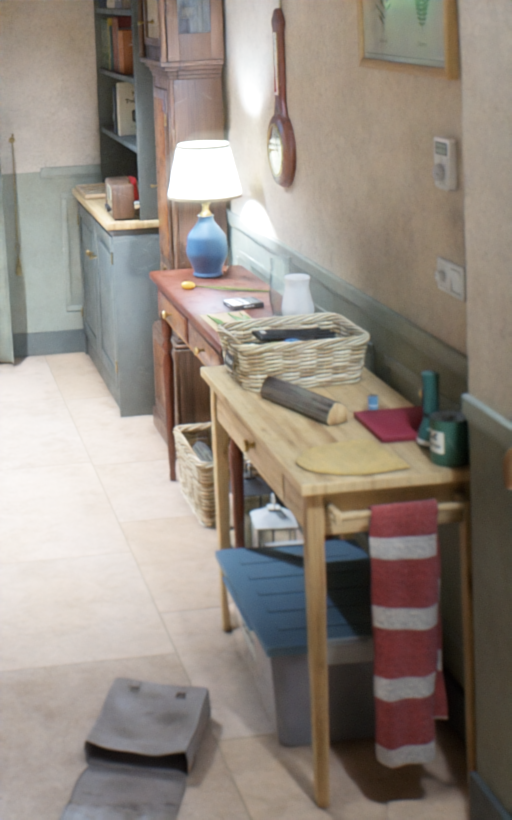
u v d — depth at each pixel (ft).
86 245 22.448
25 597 14.157
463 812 10.186
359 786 10.577
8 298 22.783
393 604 10.019
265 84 16.008
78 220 23.157
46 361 23.077
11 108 23.121
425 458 10.389
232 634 13.132
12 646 13.114
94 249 21.530
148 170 19.616
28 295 23.417
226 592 13.142
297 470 10.273
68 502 16.706
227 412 12.536
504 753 9.515
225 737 11.354
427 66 10.981
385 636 10.042
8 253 23.319
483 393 9.512
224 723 11.569
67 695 12.156
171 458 17.187
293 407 11.633
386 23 11.896
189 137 17.830
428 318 11.462
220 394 12.369
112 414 20.042
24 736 11.524
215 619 13.458
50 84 23.162
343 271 13.588
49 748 11.323
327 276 13.937
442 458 10.193
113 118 22.737
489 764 9.780
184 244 17.940
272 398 11.906
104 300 20.812
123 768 10.961
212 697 11.998
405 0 11.431
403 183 11.847
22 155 23.208
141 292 19.752
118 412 20.122
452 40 10.542
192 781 10.754
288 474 10.289
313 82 14.193
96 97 23.270
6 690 12.296
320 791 10.308
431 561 10.024
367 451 10.513
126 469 17.742
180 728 11.126
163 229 18.447
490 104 9.132
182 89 17.767
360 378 12.454
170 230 18.090
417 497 10.224
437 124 11.034
